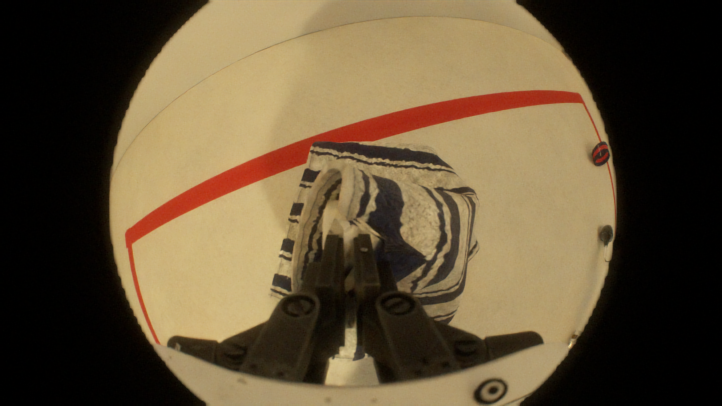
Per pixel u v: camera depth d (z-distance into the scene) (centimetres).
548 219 25.0
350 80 29.6
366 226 10.0
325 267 7.1
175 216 25.7
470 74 30.1
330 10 28.7
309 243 16.2
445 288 13.6
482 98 29.0
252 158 27.3
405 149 24.9
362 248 8.3
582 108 30.3
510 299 23.0
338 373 21.6
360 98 28.9
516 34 34.7
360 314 6.6
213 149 27.8
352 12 30.4
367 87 29.3
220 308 23.2
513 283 23.4
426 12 32.8
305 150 27.3
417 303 5.6
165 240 25.0
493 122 28.1
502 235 24.7
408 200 10.3
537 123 28.3
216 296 23.5
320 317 5.5
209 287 23.7
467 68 30.4
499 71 30.6
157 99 26.9
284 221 25.5
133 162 28.4
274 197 26.1
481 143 27.4
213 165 27.2
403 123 27.9
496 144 27.3
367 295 6.3
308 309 5.5
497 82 29.9
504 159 26.9
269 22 26.7
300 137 27.7
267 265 24.4
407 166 24.5
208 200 26.1
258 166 27.0
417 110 28.4
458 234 11.4
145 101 24.1
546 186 26.0
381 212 9.6
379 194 9.5
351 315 9.0
